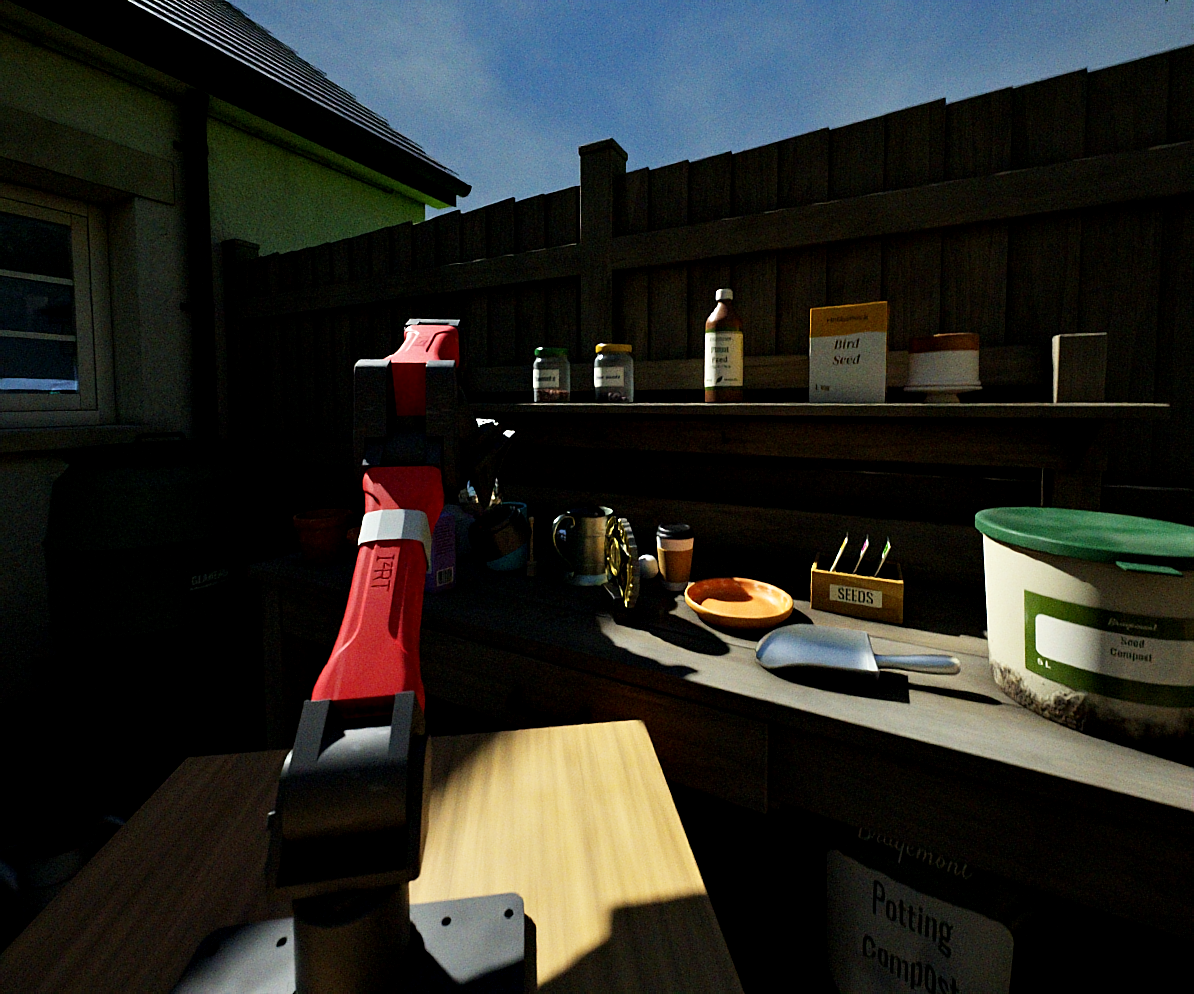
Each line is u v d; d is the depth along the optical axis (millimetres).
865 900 732
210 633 1524
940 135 977
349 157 2426
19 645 1605
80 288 1880
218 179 2071
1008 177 915
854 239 1043
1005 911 667
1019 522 588
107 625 1388
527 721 720
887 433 934
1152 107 844
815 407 871
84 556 1372
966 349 810
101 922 345
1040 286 923
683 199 1215
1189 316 838
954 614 786
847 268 1066
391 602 374
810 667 597
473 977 302
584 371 1297
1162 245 852
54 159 1644
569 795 453
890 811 531
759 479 1140
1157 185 828
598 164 1287
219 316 2083
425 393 518
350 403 1797
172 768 1486
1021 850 481
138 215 1846
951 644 691
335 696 327
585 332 1326
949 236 986
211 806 443
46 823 1457
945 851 509
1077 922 853
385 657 347
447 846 402
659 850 398
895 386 983
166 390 1930
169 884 371
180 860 391
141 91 1847
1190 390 841
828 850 782
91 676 1405
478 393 1533
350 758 302
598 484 1328
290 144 2321
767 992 826
